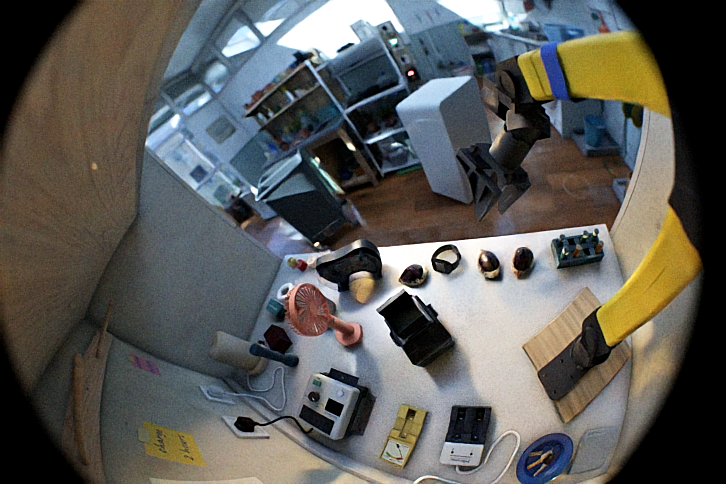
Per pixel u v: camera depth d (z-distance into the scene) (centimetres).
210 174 454.4
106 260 32.0
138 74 6.8
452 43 257.8
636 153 47.0
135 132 13.0
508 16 147.8
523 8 96.0
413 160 213.9
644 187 9.8
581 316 21.8
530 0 67.3
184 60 157.2
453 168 131.0
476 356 32.2
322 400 36.1
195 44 143.2
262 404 48.8
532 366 24.4
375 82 183.3
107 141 9.0
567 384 16.8
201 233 61.5
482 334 34.0
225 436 24.5
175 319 50.3
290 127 234.7
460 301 40.8
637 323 5.7
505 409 22.7
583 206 89.0
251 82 207.5
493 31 164.6
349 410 33.4
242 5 119.8
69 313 13.8
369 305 53.2
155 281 47.1
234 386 54.1
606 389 10.7
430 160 145.1
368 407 36.5
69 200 7.3
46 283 5.8
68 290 12.2
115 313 34.7
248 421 30.7
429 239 156.4
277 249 275.7
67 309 12.7
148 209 46.9
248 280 74.4
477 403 26.4
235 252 71.4
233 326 66.5
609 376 11.3
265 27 264.5
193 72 196.4
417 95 120.3
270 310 68.3
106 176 12.6
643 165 8.9
